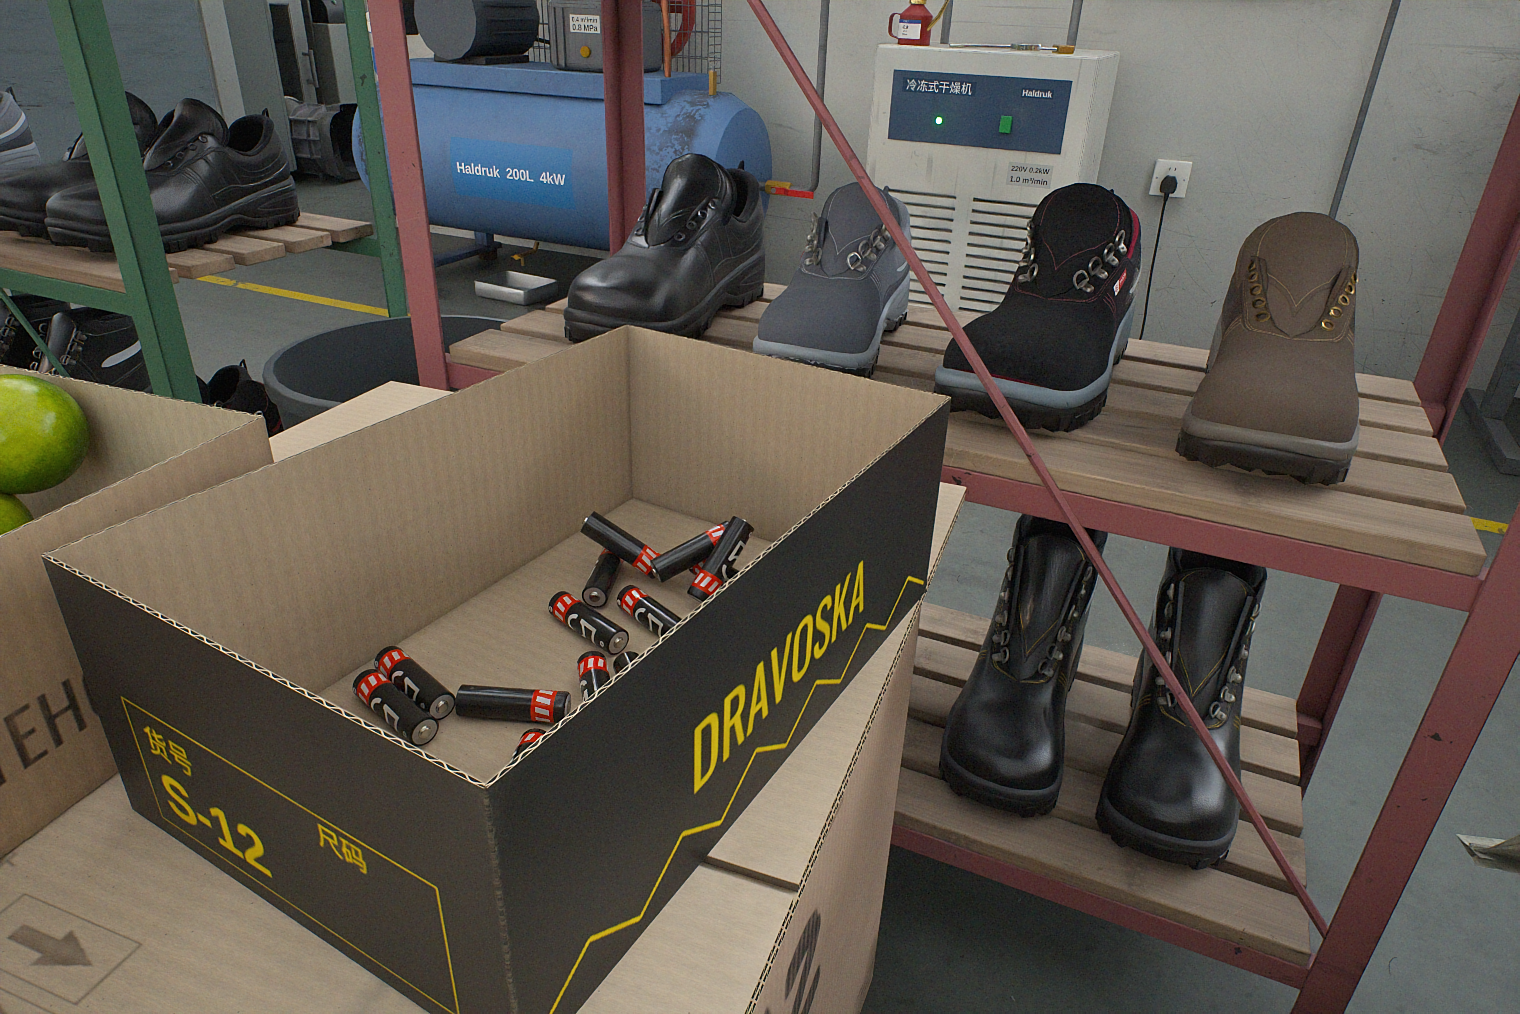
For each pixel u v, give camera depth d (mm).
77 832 372
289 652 426
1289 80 2305
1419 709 1283
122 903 344
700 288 895
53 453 446
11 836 361
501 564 534
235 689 290
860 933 762
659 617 487
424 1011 312
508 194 2668
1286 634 1429
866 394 512
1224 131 2402
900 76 2216
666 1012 314
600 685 435
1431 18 2152
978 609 1460
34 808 368
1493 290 806
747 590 339
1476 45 2139
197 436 457
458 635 490
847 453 532
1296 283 710
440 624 498
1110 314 767
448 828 256
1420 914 988
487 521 515
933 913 969
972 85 2161
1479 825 1101
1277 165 2386
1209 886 810
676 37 2708
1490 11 2106
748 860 370
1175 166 2448
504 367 850
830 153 2833
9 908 341
